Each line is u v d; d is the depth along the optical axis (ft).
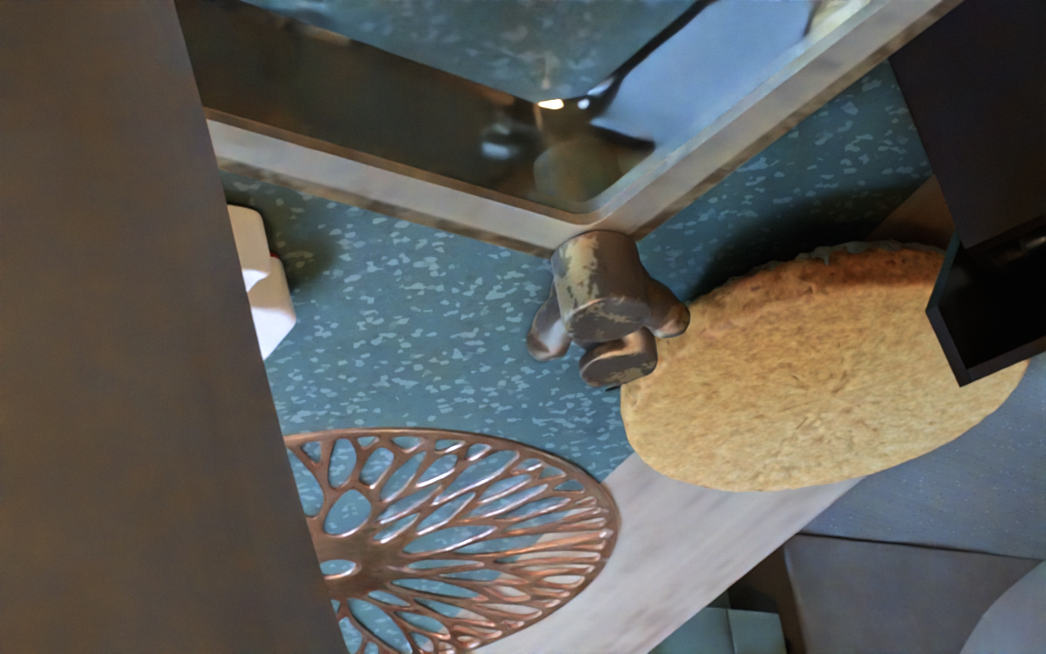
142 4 0.170
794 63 0.904
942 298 1.222
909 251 1.474
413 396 1.621
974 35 1.280
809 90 0.914
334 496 1.716
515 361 1.601
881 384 1.554
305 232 1.444
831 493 1.830
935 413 1.600
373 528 1.764
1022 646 0.726
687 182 0.954
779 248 1.531
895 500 7.688
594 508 1.795
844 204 1.499
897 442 1.625
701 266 1.536
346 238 1.455
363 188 0.922
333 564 1.810
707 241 1.513
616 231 0.977
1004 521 7.937
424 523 1.775
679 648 7.187
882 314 1.481
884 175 1.479
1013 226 1.270
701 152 0.938
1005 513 7.887
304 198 1.415
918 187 1.495
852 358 1.521
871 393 1.562
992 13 1.275
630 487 1.775
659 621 1.979
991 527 7.961
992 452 7.507
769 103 0.917
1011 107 1.271
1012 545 8.104
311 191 0.918
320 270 1.480
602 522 1.811
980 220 1.278
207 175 0.169
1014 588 0.771
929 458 7.478
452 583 1.858
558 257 0.977
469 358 1.590
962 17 1.282
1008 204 1.271
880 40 0.893
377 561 1.809
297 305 1.509
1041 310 1.364
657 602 1.948
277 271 1.441
